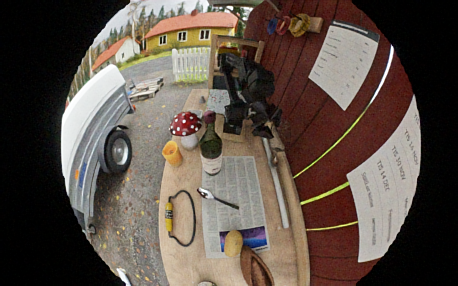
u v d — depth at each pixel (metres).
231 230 0.339
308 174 0.361
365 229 0.083
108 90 0.513
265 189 0.467
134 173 0.986
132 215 0.677
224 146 0.566
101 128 0.531
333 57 0.191
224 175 0.473
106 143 0.578
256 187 0.466
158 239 0.648
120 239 0.368
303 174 0.389
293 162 0.458
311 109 0.347
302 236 0.293
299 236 0.308
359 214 0.125
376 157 0.114
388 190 0.060
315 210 0.294
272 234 0.346
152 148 1.270
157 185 1.015
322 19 0.132
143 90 1.844
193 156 0.497
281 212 0.396
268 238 0.334
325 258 0.156
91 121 0.335
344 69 0.170
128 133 1.286
